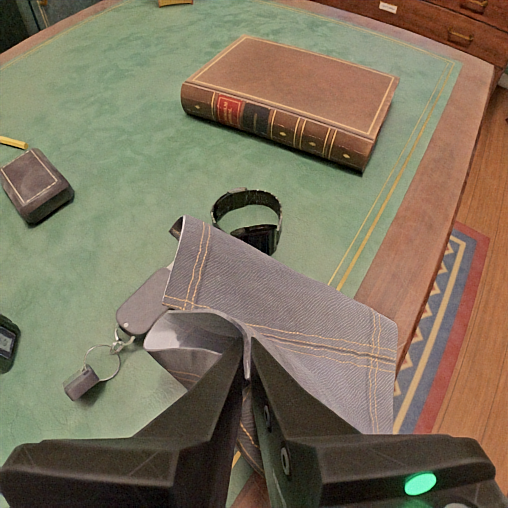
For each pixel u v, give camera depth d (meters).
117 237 0.311
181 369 0.172
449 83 0.480
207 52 0.501
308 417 0.073
